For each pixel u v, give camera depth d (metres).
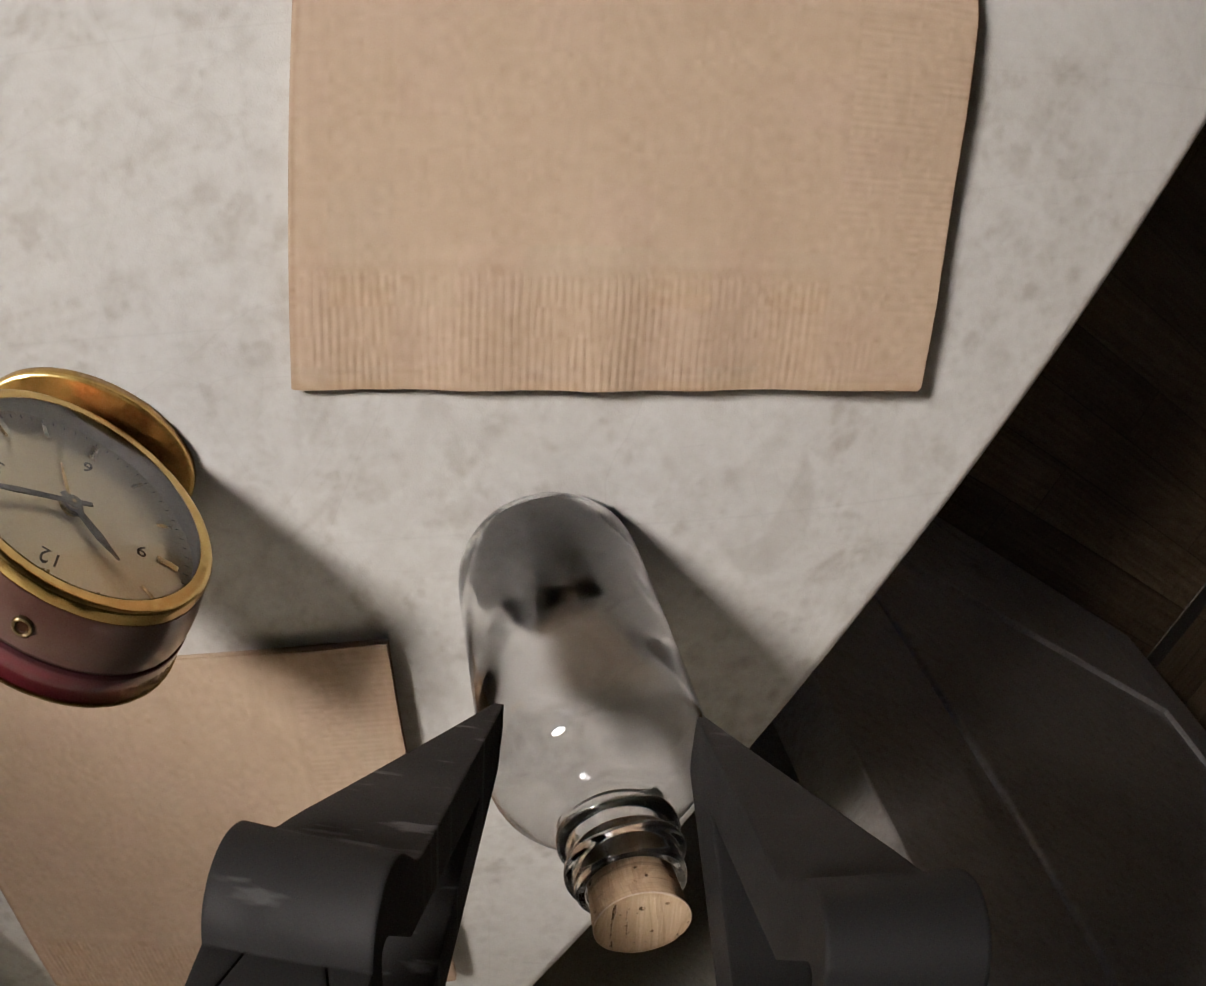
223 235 0.201
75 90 0.182
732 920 0.152
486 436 0.231
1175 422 1.253
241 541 0.231
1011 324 0.241
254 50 0.186
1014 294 0.238
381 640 0.248
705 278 0.217
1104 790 0.771
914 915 0.111
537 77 0.196
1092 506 1.286
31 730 0.241
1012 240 0.231
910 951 0.108
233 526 0.229
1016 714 0.796
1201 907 0.679
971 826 0.568
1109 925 0.562
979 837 0.562
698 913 0.655
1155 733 1.036
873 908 0.111
